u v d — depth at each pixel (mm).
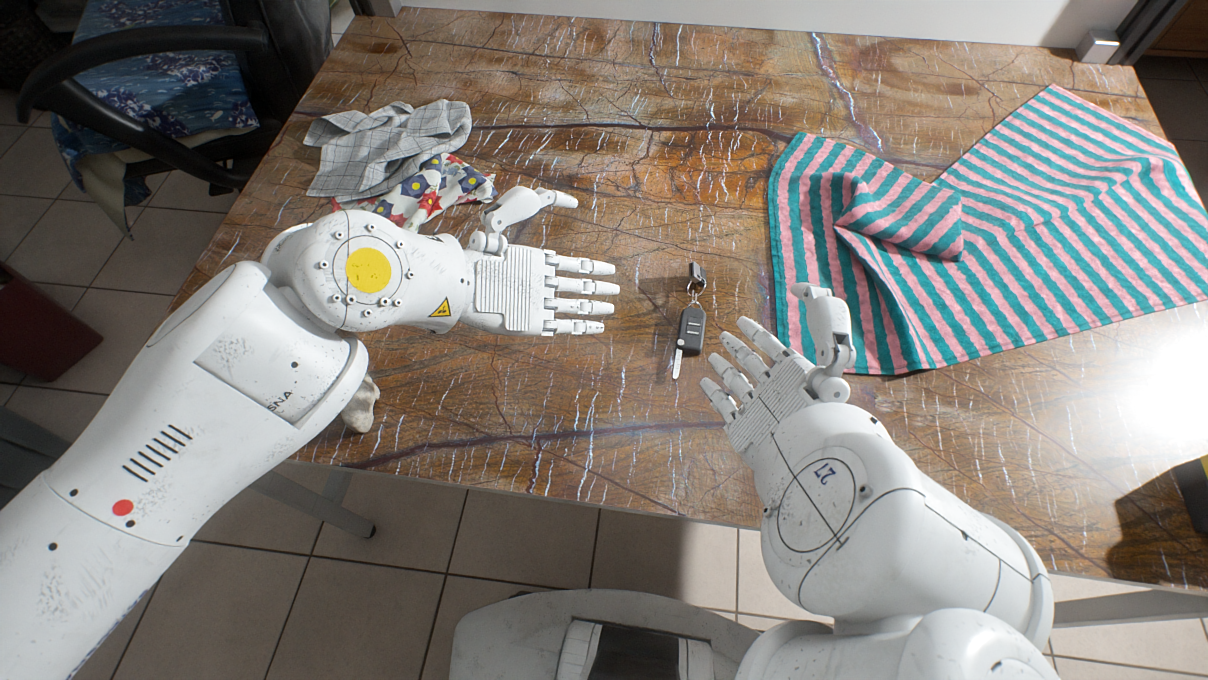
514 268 475
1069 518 572
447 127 844
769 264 738
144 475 294
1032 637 215
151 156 1175
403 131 850
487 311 456
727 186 808
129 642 1170
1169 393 636
